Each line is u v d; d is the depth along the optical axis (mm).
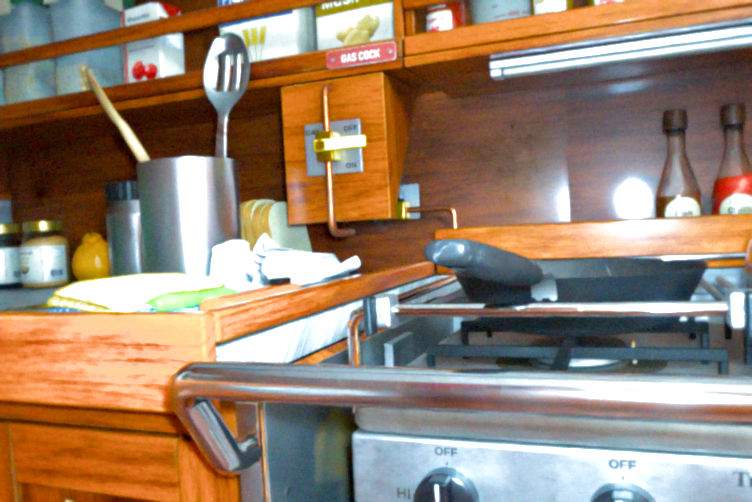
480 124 906
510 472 358
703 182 815
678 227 724
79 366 414
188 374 320
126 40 849
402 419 380
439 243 298
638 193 844
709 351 402
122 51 890
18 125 926
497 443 362
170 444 419
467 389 268
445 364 551
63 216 1124
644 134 837
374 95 726
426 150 930
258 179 1010
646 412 243
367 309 362
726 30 616
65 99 890
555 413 257
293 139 765
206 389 316
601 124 856
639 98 837
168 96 827
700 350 404
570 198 875
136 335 396
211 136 1031
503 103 895
